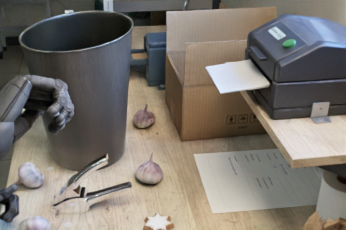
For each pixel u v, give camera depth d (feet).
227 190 3.268
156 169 3.266
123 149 3.587
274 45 2.721
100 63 3.001
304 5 4.060
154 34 4.719
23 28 12.592
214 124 3.788
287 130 2.588
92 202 3.036
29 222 2.697
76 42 3.598
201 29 4.172
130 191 3.241
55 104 1.545
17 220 2.966
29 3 13.117
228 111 3.757
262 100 2.798
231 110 3.758
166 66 4.194
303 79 2.584
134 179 3.360
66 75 2.935
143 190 3.253
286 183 3.350
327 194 2.809
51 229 2.901
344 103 2.713
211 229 2.929
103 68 3.036
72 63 2.897
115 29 3.572
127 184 3.018
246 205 3.131
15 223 2.942
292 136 2.534
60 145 3.309
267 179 3.387
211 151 3.695
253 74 2.798
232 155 3.647
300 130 2.591
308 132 2.574
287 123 2.656
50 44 3.444
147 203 3.133
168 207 3.102
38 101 1.667
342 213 2.791
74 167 3.404
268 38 2.816
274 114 2.660
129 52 3.296
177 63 4.255
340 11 3.489
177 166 3.509
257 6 5.182
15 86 1.471
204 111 3.712
